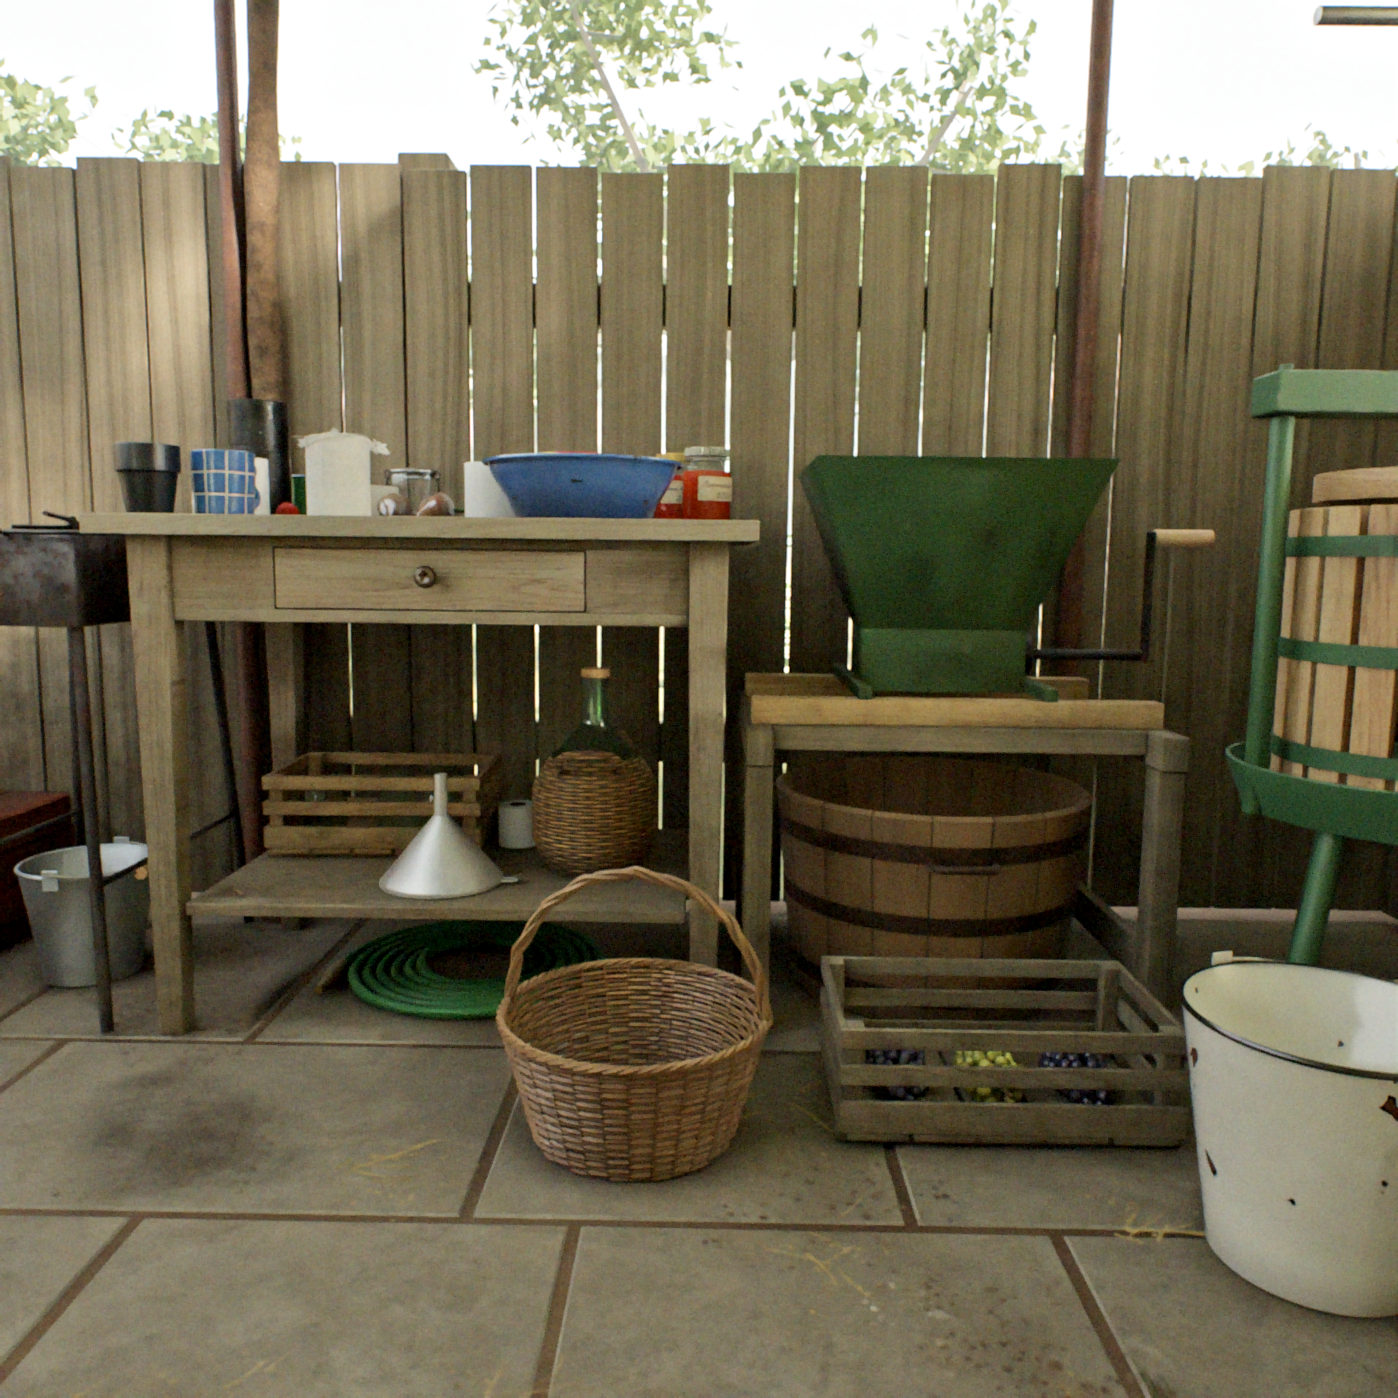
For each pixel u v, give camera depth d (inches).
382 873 70.23
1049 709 65.81
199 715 87.32
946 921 65.19
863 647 70.03
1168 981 64.89
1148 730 65.69
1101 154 79.70
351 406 84.25
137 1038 64.35
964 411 83.70
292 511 72.68
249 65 77.99
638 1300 42.07
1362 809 50.77
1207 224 81.83
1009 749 65.26
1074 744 65.17
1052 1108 52.70
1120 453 83.93
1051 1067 57.28
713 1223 47.19
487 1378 37.98
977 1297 42.51
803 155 190.11
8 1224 46.31
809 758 87.10
